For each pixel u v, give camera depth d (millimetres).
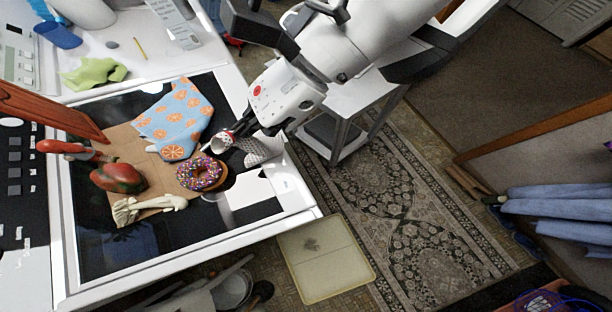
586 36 1832
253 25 165
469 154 1315
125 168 422
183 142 471
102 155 472
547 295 1090
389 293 1155
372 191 1394
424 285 1170
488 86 1761
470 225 1297
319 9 174
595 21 1716
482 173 1317
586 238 798
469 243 1258
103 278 395
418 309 1122
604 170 786
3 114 496
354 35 193
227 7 162
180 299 619
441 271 1198
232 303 1056
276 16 2168
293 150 1520
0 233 387
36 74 611
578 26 1836
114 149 504
